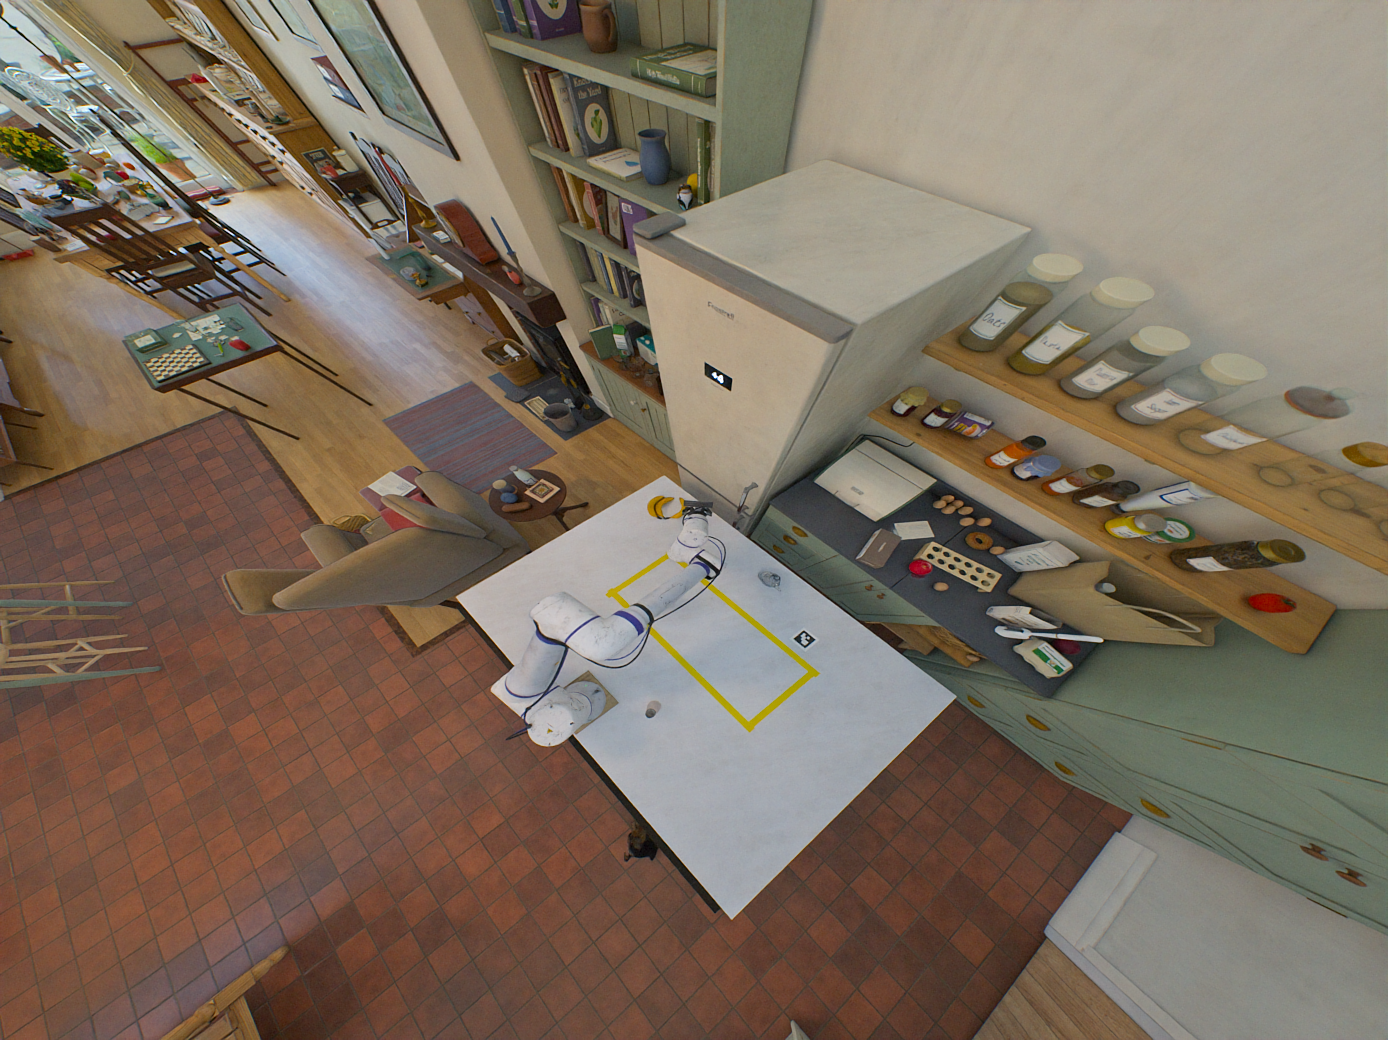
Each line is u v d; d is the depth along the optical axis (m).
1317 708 0.719
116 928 1.575
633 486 2.528
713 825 1.174
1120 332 0.741
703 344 0.842
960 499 1.396
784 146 0.867
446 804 1.752
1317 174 0.489
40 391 3.007
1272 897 1.255
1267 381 0.660
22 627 2.153
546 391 2.927
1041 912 1.560
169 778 1.813
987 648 1.211
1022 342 0.840
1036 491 0.995
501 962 1.515
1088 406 0.754
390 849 1.681
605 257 1.497
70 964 1.529
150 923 1.581
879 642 1.415
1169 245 0.616
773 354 0.705
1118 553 0.926
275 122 3.062
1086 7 0.507
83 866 1.668
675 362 1.003
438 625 2.127
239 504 2.505
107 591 2.243
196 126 3.908
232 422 2.832
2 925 1.584
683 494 1.719
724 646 1.416
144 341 2.161
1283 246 0.546
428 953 1.529
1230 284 0.605
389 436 2.751
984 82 0.614
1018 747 1.824
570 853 1.666
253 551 2.349
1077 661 1.190
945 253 0.663
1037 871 1.618
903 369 1.035
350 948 1.539
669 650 1.412
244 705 1.954
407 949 1.535
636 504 1.699
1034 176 0.658
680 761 1.252
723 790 1.215
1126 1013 1.254
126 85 3.579
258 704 1.955
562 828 1.706
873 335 0.664
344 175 3.226
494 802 1.753
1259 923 1.225
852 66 0.705
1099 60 0.530
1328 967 1.083
